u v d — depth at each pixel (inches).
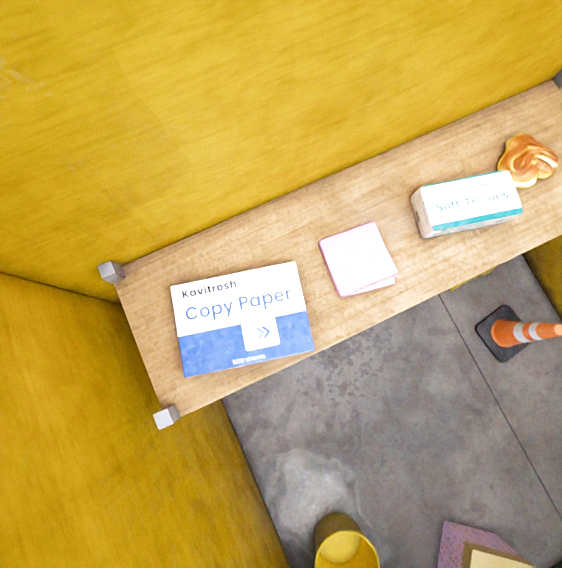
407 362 86.55
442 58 26.56
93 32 13.86
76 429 27.60
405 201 37.64
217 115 21.57
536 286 90.21
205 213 33.67
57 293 33.68
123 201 25.71
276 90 21.79
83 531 23.68
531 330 75.50
